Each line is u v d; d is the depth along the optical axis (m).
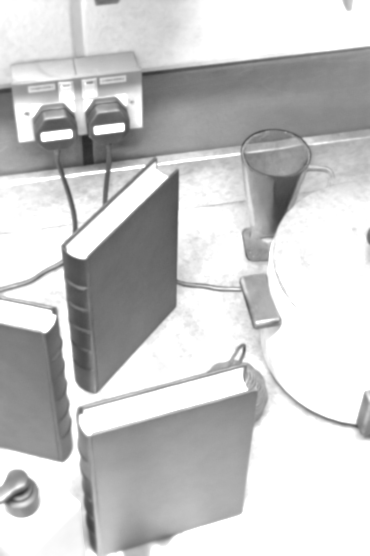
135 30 1.210
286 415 1.224
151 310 1.257
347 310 1.101
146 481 1.016
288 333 1.151
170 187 1.140
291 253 1.151
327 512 1.116
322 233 1.162
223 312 1.317
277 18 1.240
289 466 1.181
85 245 1.080
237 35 1.247
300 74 1.314
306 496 1.158
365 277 1.122
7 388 1.083
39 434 1.139
